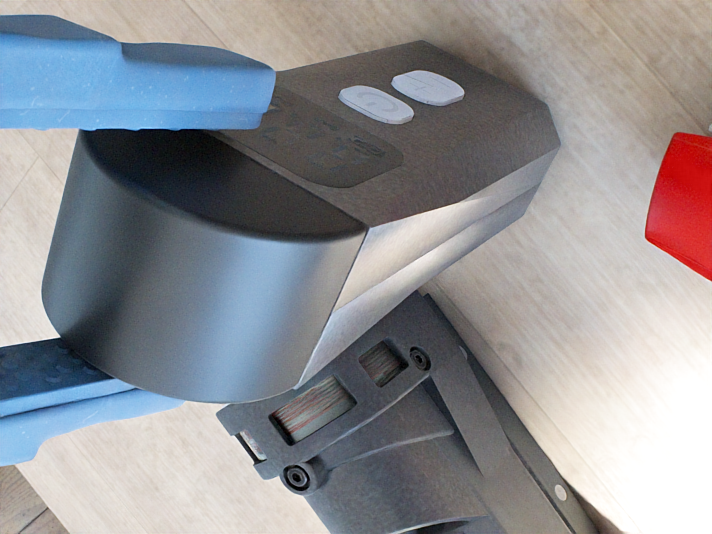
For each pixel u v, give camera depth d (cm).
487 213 23.0
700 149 20.9
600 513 29.5
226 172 17.1
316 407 25.0
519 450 28.8
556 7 24.3
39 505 176.0
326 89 21.3
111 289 17.0
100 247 16.8
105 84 14.7
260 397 18.5
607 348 27.3
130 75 15.0
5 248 39.2
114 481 41.2
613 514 29.2
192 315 16.8
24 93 13.8
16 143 36.6
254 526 37.7
